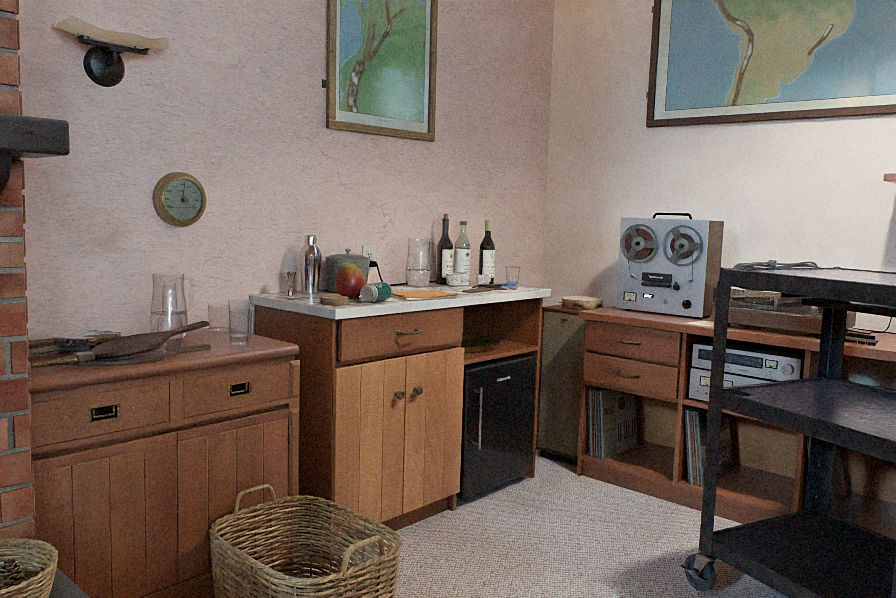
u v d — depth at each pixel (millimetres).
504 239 3817
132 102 2330
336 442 2442
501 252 3809
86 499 1896
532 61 3849
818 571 2128
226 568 1963
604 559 2583
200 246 2551
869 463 2985
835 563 2182
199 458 2126
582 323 3455
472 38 3486
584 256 3912
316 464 2514
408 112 3210
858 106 2972
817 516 2532
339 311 2382
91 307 2297
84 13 2199
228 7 2543
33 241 2155
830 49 3041
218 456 2172
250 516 2206
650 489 3190
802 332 2866
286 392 2332
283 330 2599
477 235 3653
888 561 2207
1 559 1529
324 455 2481
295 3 2741
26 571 1527
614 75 3729
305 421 2542
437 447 2823
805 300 2337
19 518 1640
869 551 2271
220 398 2158
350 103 2967
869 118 2969
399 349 2619
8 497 1619
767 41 3208
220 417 2192
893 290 1777
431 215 3394
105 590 1956
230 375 2175
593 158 3839
